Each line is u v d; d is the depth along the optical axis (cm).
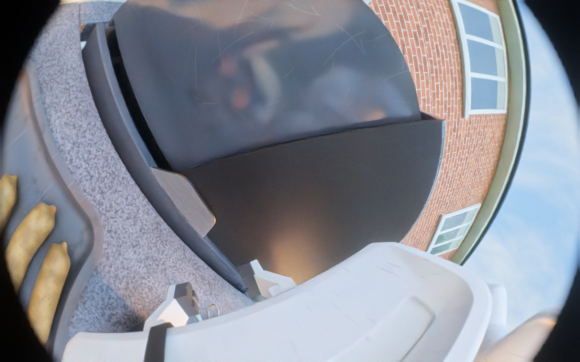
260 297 31.4
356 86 10.2
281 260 21.8
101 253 7.9
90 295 5.9
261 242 19.7
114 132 11.5
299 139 12.2
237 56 9.5
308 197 15.0
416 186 13.3
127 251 11.7
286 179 14.1
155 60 9.1
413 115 10.7
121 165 12.6
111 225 10.6
